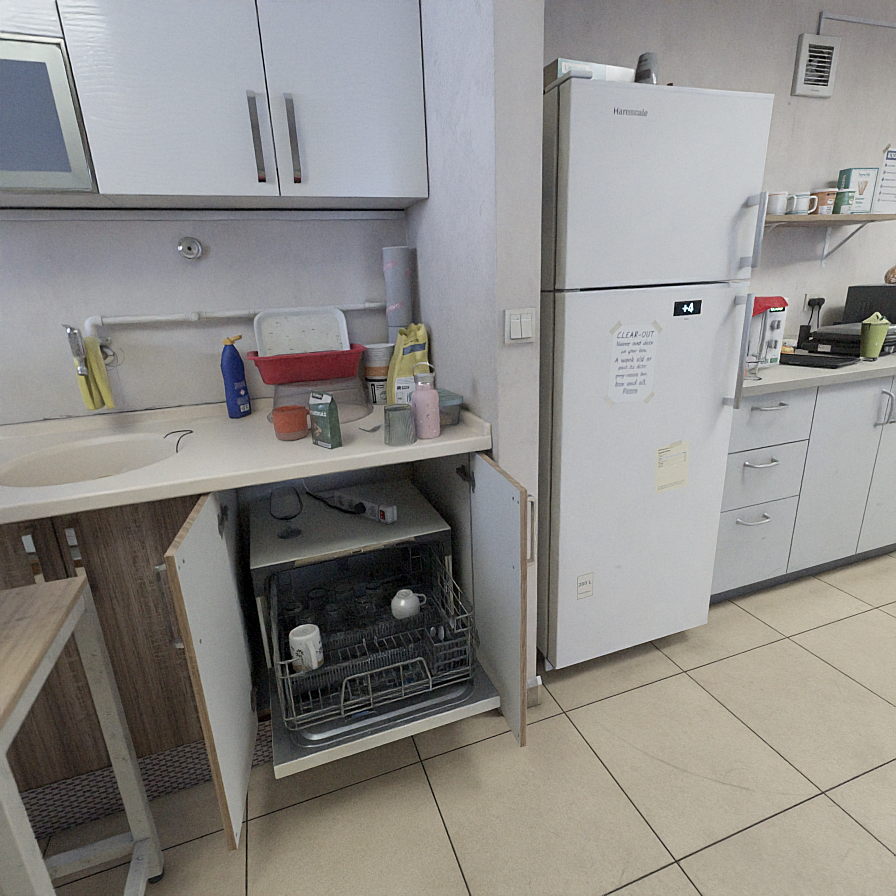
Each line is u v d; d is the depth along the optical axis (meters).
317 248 1.742
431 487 1.842
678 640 1.890
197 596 1.011
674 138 1.308
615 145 1.261
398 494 1.810
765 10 2.055
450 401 1.439
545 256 1.386
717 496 1.698
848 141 2.360
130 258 1.577
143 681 1.296
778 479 1.922
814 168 2.337
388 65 1.431
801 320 2.555
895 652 1.789
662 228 1.365
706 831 1.246
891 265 2.659
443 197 1.460
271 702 1.351
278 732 1.258
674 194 1.350
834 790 1.331
